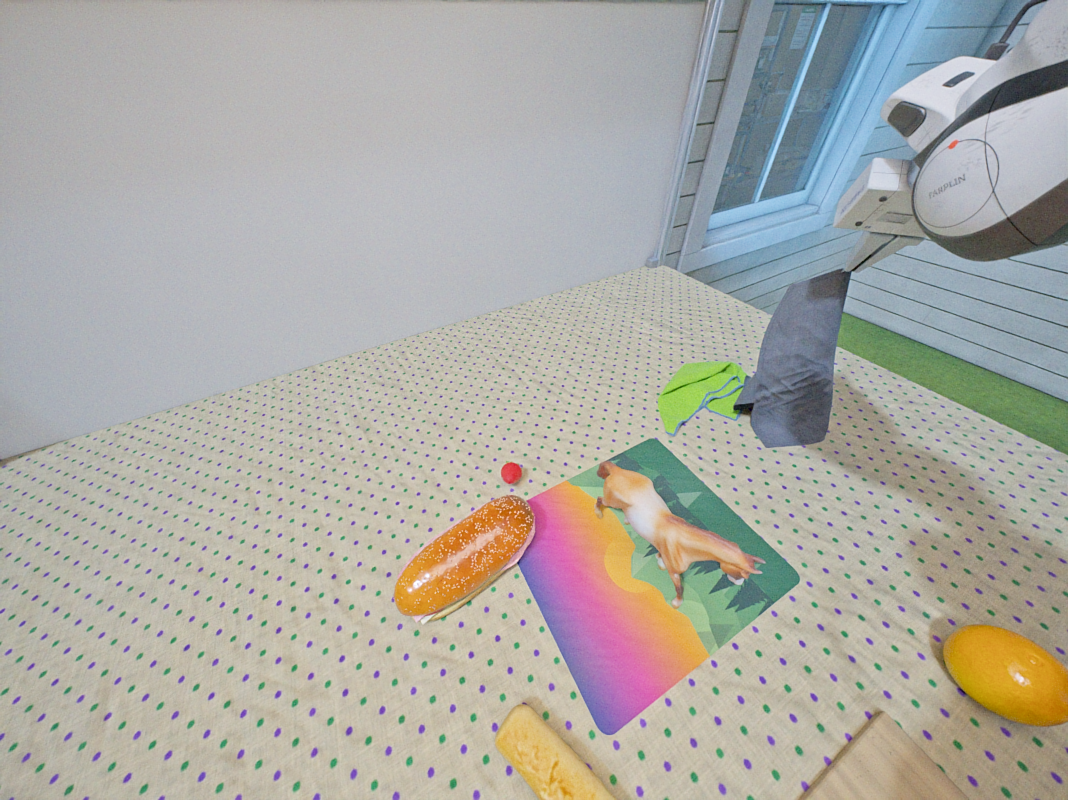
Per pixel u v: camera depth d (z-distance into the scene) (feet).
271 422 2.354
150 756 1.184
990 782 1.052
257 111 1.851
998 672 1.072
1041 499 1.699
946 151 0.691
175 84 1.673
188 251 2.053
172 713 1.265
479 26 2.063
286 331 2.567
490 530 1.471
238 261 2.191
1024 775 1.058
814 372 1.798
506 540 1.471
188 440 2.267
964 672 1.144
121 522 1.849
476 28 2.062
